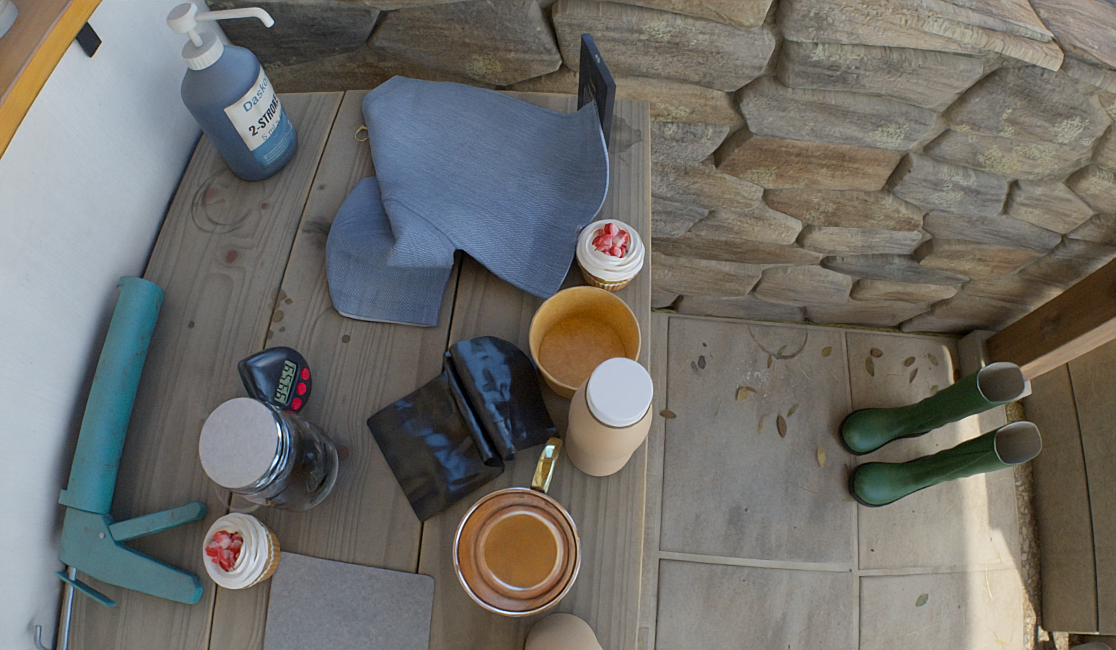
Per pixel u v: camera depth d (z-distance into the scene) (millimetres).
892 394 1349
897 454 1289
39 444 431
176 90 598
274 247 582
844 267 1150
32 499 418
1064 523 1103
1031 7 601
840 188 901
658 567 1202
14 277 394
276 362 473
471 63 727
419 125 630
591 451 394
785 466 1283
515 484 493
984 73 635
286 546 466
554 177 600
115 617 430
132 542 459
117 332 485
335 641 435
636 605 453
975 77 629
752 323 1425
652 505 1252
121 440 475
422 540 473
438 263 529
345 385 525
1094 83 569
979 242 1009
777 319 1412
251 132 546
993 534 1202
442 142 627
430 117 639
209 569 412
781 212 991
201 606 441
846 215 962
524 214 575
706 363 1381
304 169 622
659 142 859
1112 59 553
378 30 688
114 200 522
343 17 653
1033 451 935
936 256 1038
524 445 471
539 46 687
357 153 630
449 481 485
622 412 335
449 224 545
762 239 1075
